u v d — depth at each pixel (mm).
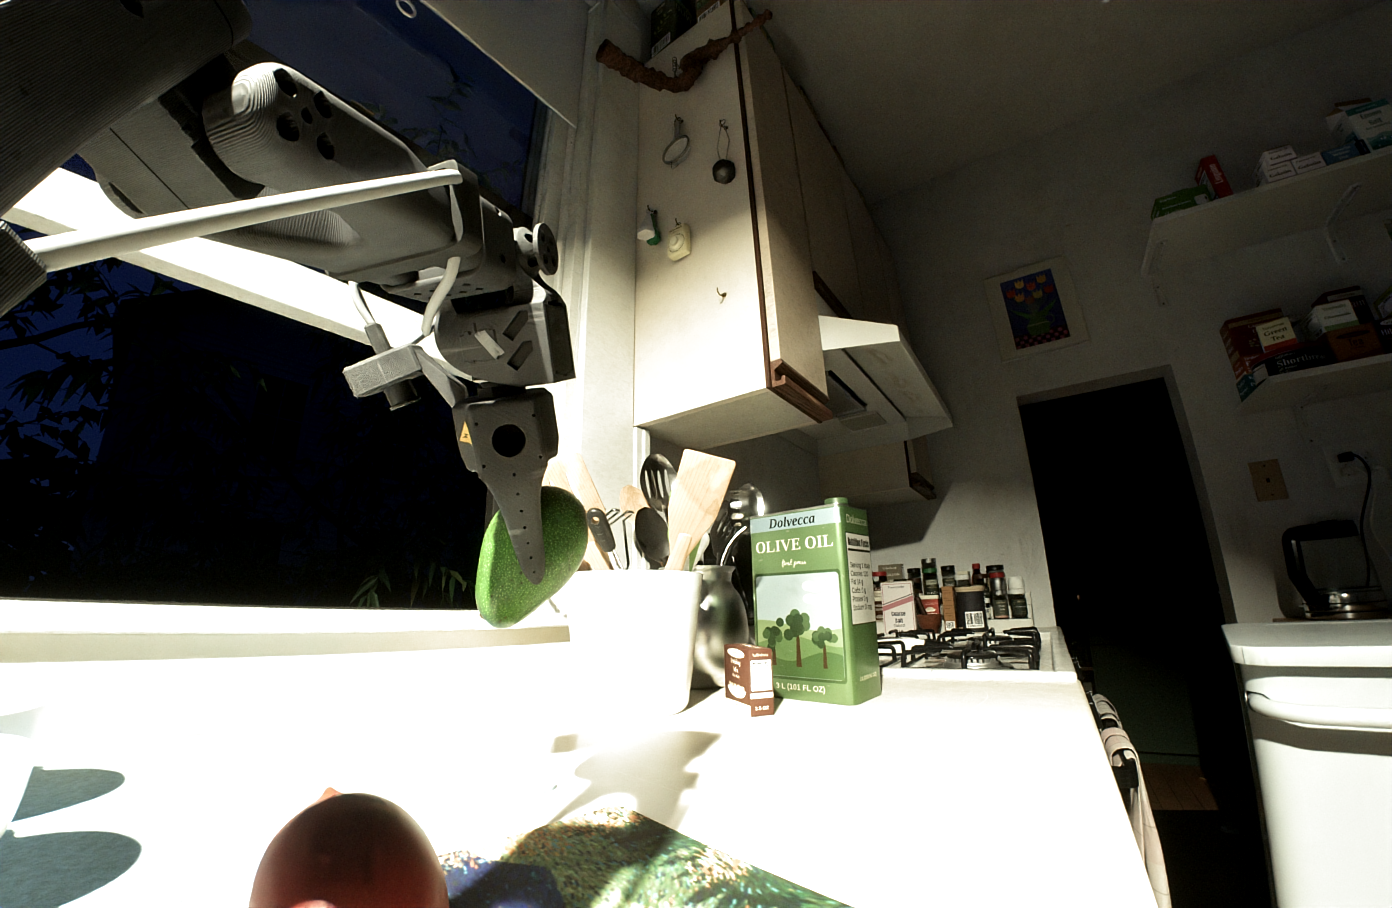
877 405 1446
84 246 56
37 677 316
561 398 866
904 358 1101
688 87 1065
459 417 225
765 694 551
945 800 287
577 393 879
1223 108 1348
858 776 341
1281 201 1091
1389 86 1082
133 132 85
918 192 2004
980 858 215
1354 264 1106
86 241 56
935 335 1861
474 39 832
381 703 525
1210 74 1380
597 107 1064
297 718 457
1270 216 1146
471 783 326
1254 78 1299
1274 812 454
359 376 231
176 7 75
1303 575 962
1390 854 373
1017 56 1432
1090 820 238
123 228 60
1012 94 1566
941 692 615
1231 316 1279
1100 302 1516
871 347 1092
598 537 543
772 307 827
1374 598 892
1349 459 1044
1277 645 472
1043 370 1599
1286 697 460
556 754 409
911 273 1965
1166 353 1376
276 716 443
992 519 1621
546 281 933
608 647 548
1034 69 1469
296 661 467
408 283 194
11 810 149
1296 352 1000
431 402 2470
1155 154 1462
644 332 1004
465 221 157
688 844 244
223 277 514
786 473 1528
